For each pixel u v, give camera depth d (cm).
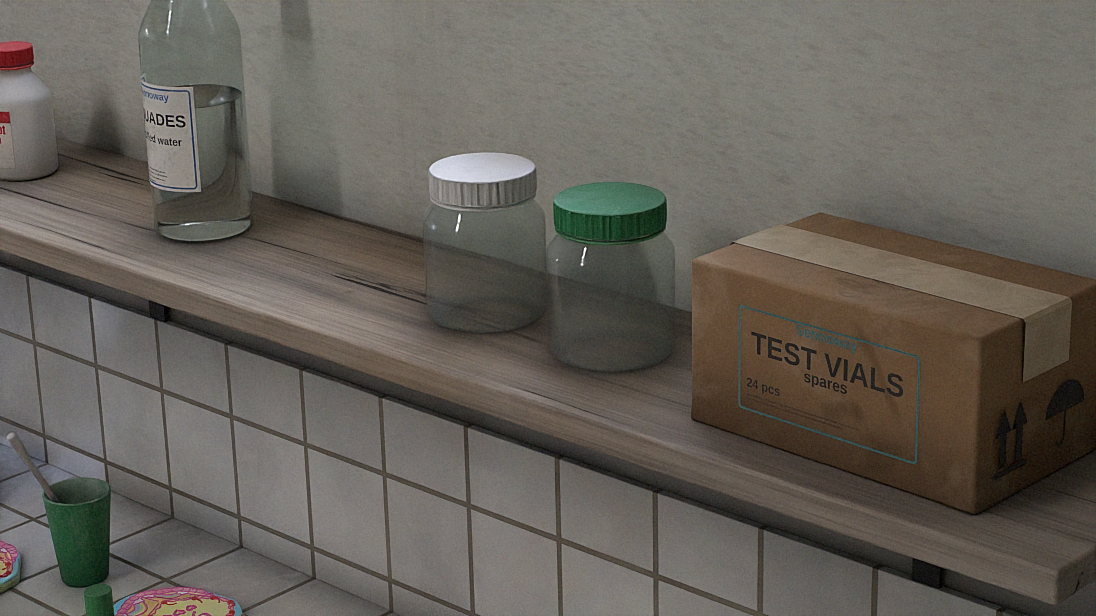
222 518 212.4
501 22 171.7
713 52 158.5
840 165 153.6
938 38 145.6
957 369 130.4
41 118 200.6
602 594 179.7
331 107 187.7
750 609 169.1
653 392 151.5
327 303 169.6
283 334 167.0
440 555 192.1
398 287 172.5
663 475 172.9
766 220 159.3
